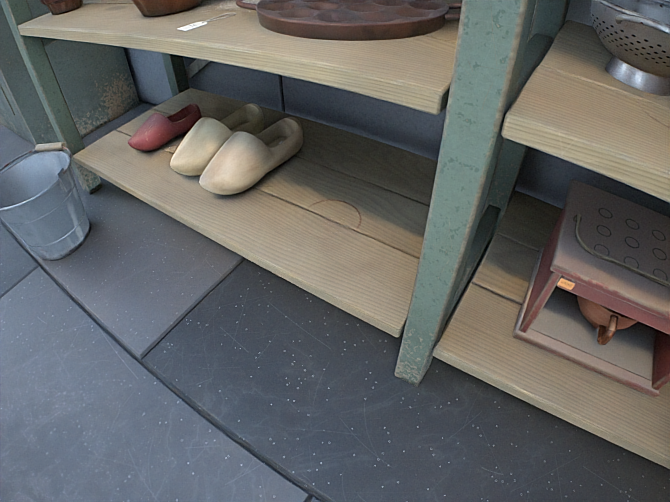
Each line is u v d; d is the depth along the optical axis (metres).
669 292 0.383
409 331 0.528
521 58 0.268
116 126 1.247
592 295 0.417
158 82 1.238
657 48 0.273
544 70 0.342
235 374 0.640
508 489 0.501
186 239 0.858
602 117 0.279
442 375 0.633
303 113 0.983
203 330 0.698
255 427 0.578
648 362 0.474
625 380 0.461
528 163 0.732
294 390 0.621
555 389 0.473
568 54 0.384
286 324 0.707
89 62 1.108
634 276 0.401
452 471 0.525
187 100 1.056
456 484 0.512
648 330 0.509
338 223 0.697
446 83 0.308
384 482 0.519
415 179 0.777
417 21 0.383
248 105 0.863
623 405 0.448
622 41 0.297
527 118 0.271
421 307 0.480
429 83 0.308
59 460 0.521
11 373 0.621
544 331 0.520
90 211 0.936
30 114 1.015
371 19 0.406
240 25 0.441
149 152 0.873
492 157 0.314
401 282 0.602
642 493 0.470
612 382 0.472
